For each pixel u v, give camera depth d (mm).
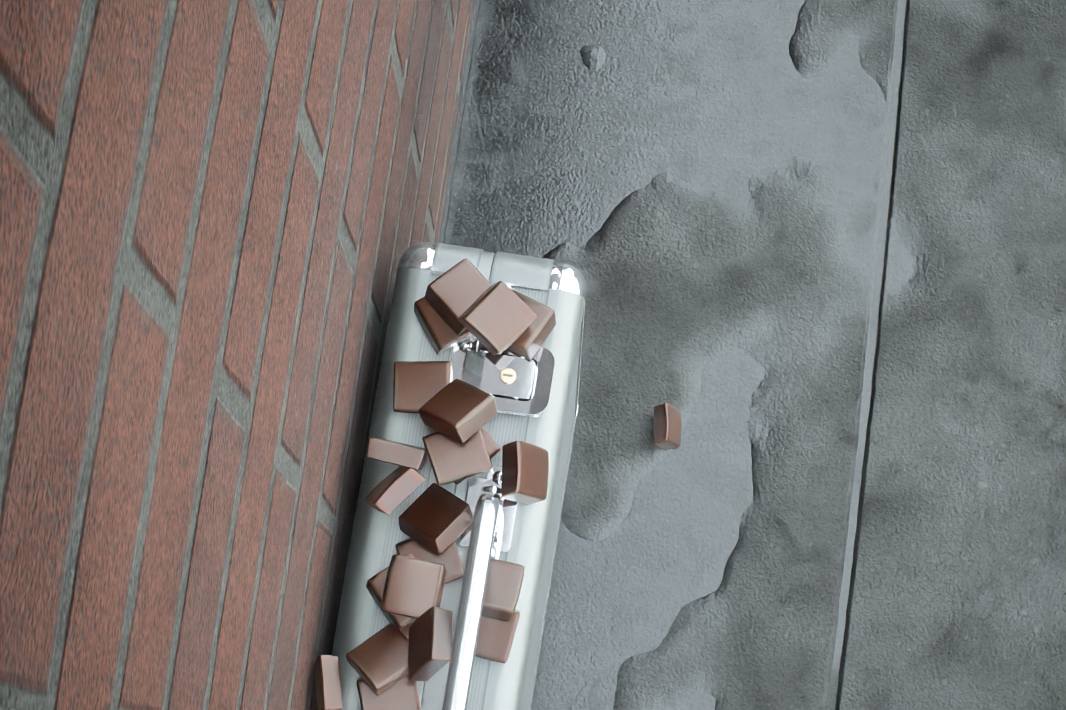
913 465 1410
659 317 1432
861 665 1382
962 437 1413
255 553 781
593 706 1379
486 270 1052
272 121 696
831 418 1417
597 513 1405
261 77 664
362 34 888
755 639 1387
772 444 1414
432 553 1012
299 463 870
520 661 1015
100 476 514
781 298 1434
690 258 1440
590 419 1418
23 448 439
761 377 1423
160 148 534
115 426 524
